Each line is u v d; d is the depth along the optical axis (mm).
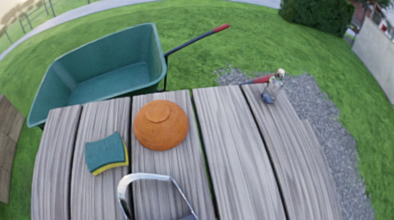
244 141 338
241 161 312
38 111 663
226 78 1538
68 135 334
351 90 1578
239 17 2539
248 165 307
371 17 2184
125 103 395
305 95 1449
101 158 281
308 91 1488
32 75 1679
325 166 570
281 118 374
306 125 709
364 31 1914
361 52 2255
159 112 314
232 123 365
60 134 334
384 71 1611
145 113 312
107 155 286
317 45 2217
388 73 1487
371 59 1968
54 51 1997
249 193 273
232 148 329
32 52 2174
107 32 2192
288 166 300
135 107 388
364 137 1116
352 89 1594
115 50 975
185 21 2315
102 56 972
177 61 1679
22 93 1460
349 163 971
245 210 254
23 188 787
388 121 1239
